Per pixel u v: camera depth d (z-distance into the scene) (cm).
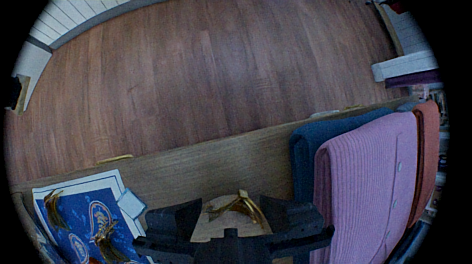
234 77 98.2
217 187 20.4
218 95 97.3
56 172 80.3
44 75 72.6
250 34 98.3
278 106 103.3
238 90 99.0
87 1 51.7
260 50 99.8
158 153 19.6
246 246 8.7
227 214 20.8
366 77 117.3
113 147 88.9
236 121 99.7
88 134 85.3
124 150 90.2
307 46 105.2
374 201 12.5
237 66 98.1
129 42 86.3
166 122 93.6
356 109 23.6
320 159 15.2
